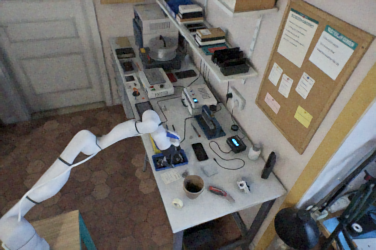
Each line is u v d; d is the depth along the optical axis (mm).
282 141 1389
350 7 910
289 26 1164
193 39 1695
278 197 1537
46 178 1071
